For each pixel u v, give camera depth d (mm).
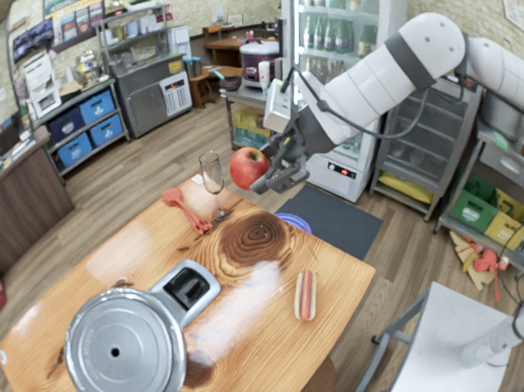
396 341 1050
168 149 2463
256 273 633
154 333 504
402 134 216
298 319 537
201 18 3159
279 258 664
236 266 650
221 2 3246
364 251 1491
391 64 226
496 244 1207
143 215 796
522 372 461
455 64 184
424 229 1577
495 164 971
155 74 2459
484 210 1221
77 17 1730
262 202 1849
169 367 445
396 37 209
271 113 276
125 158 2405
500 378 307
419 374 453
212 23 3360
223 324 533
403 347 1017
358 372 963
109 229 1694
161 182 2073
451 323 539
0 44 1121
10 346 351
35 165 1395
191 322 535
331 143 312
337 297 570
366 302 1243
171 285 631
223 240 714
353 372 968
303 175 316
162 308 553
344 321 523
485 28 843
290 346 490
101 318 520
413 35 192
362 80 253
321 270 630
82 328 486
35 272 1350
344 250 1508
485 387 321
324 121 254
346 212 1740
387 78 236
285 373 444
